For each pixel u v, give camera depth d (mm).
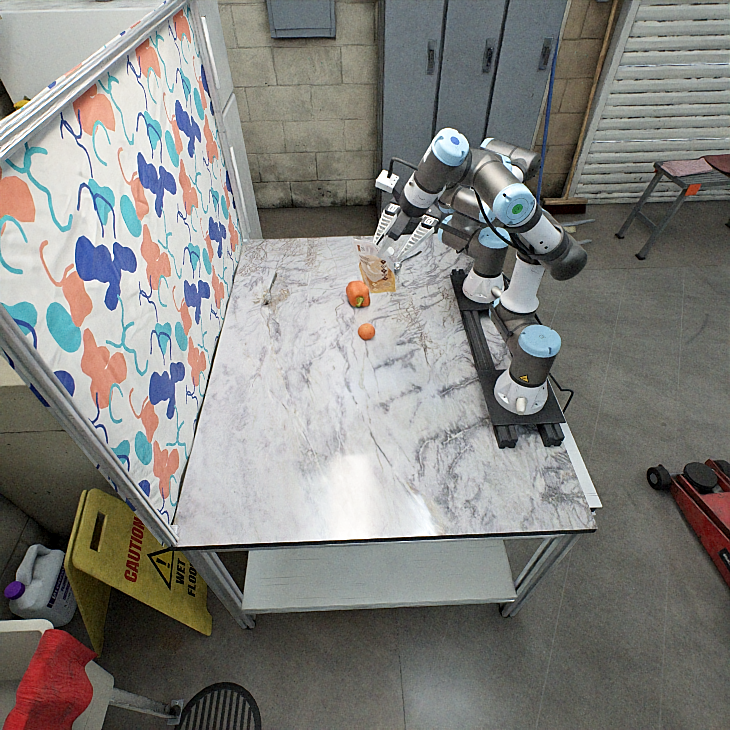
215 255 1408
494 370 1233
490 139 1318
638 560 1647
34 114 571
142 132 934
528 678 1410
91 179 742
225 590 1212
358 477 1070
